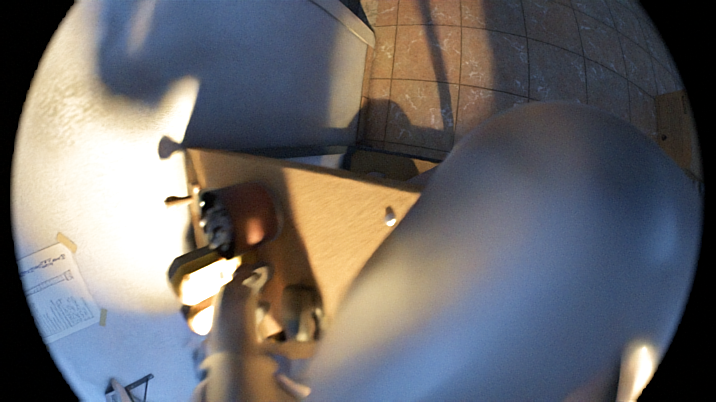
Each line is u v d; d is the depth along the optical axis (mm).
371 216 196
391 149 1070
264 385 77
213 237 222
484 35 711
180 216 401
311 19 571
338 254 223
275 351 126
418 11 813
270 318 335
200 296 205
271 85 547
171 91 305
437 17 783
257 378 79
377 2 886
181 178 388
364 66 962
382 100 1032
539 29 553
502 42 681
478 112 837
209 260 217
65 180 122
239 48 409
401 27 881
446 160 53
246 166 266
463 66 810
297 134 706
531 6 518
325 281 242
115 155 229
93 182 189
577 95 562
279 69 550
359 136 1077
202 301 216
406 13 843
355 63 887
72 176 138
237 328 115
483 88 798
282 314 221
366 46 924
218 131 448
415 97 955
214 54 358
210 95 395
